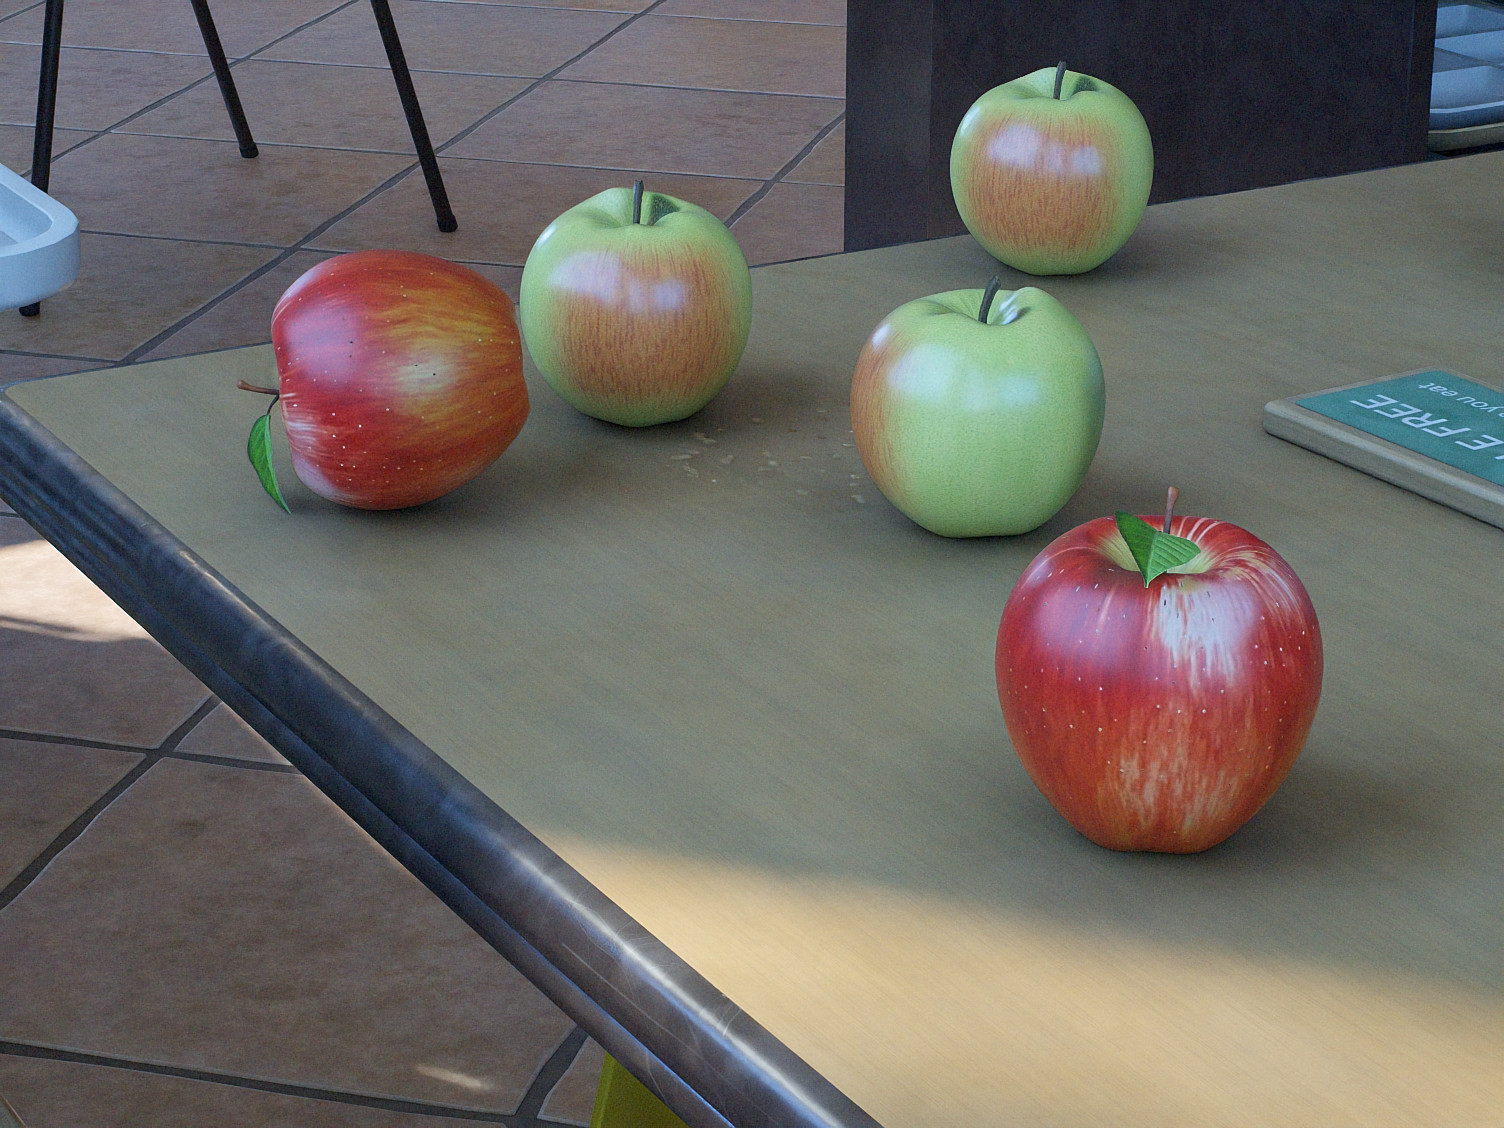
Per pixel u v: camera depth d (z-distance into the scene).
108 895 2.414
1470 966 0.773
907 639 0.954
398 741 0.889
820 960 0.775
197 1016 2.249
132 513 1.047
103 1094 2.154
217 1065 2.189
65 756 2.635
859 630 0.960
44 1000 2.269
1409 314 1.246
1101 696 0.792
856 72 2.918
